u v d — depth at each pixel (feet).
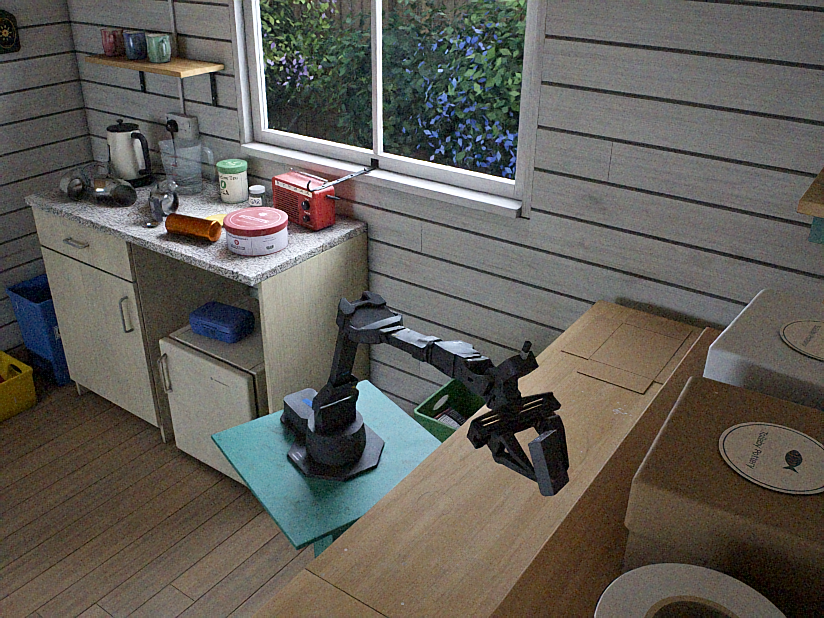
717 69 5.832
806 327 1.702
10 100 9.955
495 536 4.240
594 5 6.193
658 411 1.802
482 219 7.626
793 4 5.366
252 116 9.142
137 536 8.229
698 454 1.299
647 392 5.544
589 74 6.437
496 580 3.956
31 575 7.699
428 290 8.390
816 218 3.239
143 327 8.894
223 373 8.239
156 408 9.407
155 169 10.203
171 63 8.888
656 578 1.089
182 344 8.680
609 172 6.664
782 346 1.632
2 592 7.491
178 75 8.448
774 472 1.251
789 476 1.242
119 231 8.233
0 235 10.356
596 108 6.514
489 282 7.867
